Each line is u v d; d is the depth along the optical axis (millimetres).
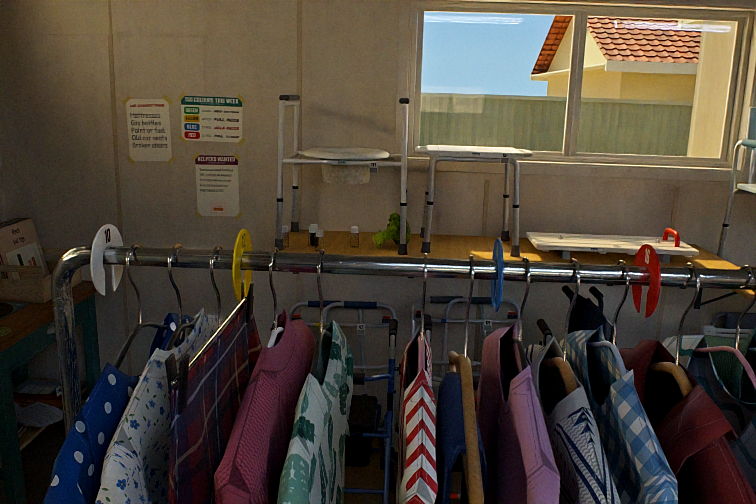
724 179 3058
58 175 3225
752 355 904
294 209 3138
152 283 3328
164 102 3116
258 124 3119
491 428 934
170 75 3087
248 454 663
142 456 702
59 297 825
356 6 2975
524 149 2909
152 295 3342
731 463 664
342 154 2690
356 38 3007
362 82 3051
